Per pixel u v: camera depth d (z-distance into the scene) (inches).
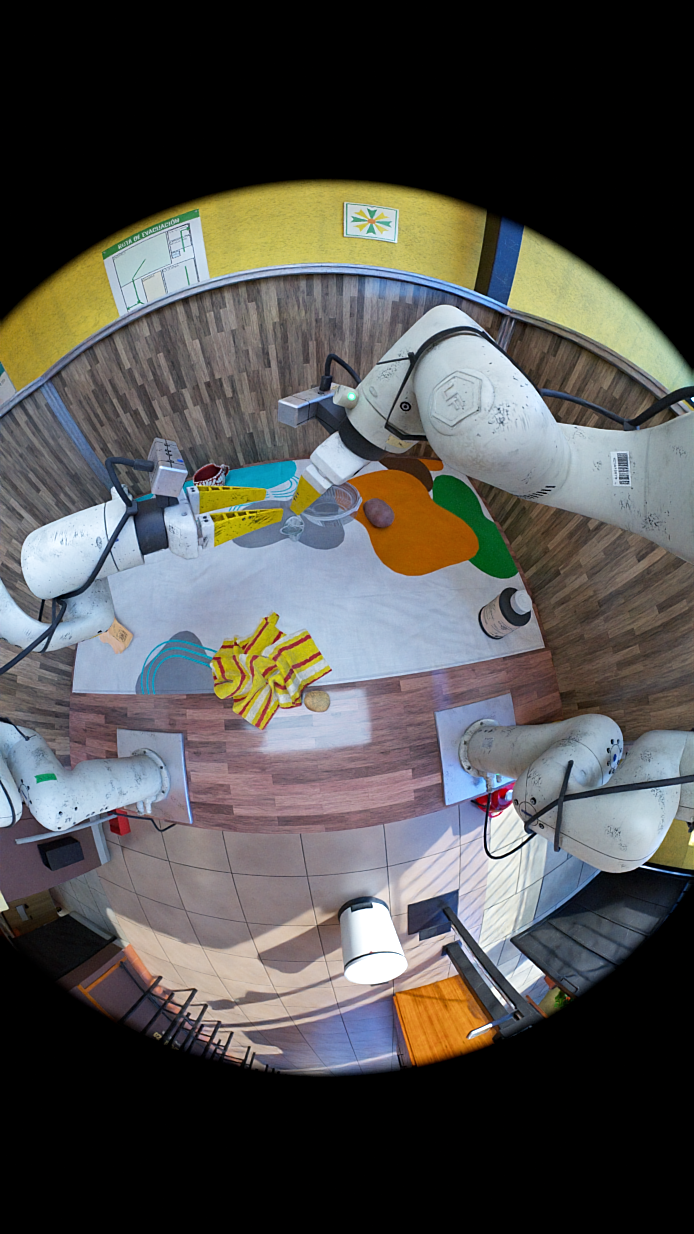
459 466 3.96
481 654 19.83
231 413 21.44
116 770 11.40
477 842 33.82
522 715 17.77
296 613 21.30
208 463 27.55
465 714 17.76
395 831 36.42
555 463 3.41
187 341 11.30
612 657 11.74
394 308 10.28
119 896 24.49
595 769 5.14
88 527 5.73
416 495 26.49
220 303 8.26
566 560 16.27
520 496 5.39
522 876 27.89
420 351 3.14
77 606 7.52
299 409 6.82
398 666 19.65
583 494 3.97
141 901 25.51
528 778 7.02
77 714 17.67
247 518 9.53
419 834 35.86
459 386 2.78
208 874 31.97
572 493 4.28
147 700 18.64
